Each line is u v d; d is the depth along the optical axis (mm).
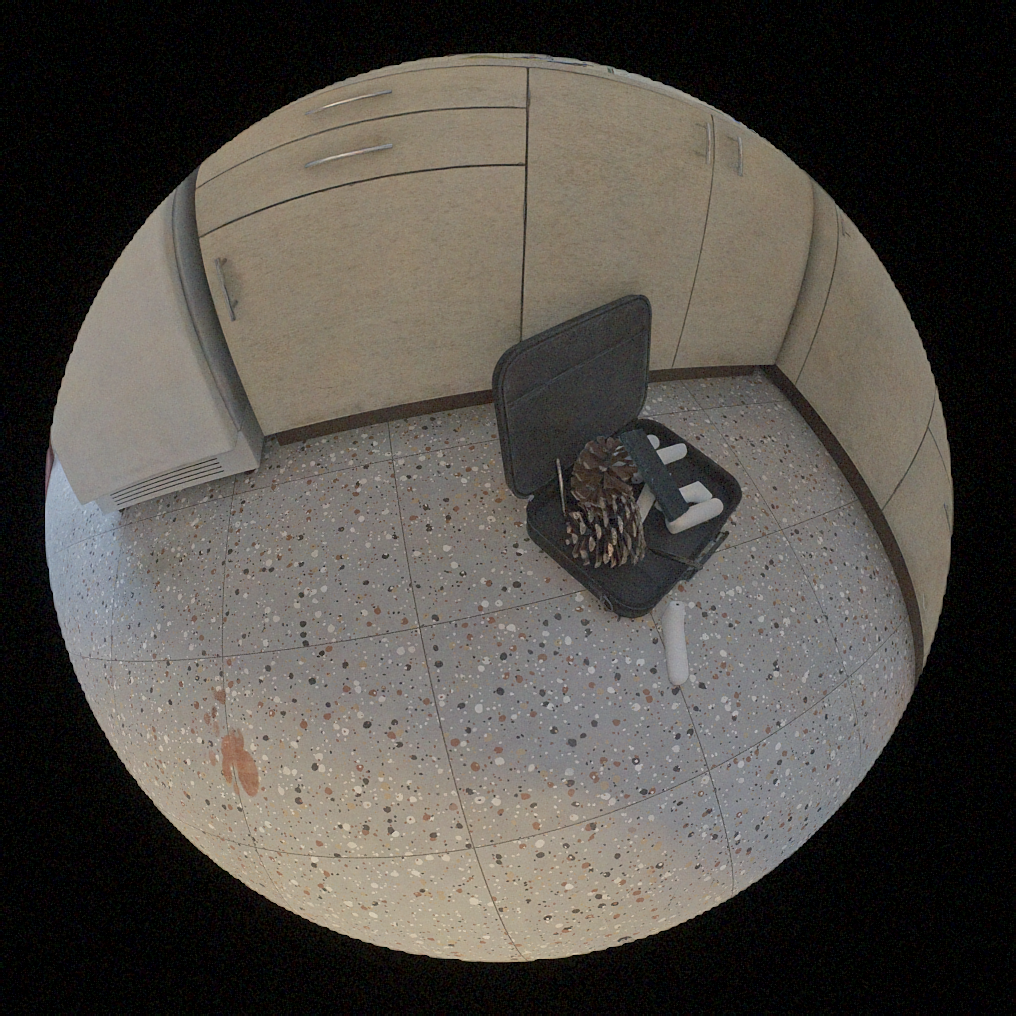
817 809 471
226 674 687
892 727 510
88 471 654
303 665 714
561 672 720
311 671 708
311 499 931
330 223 594
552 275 788
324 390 867
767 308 935
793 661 701
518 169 593
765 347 1050
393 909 441
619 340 822
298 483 958
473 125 503
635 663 725
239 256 574
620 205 678
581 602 797
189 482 891
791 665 696
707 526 874
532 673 719
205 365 661
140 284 435
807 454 1035
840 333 802
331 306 725
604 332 777
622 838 536
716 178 620
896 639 679
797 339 986
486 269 750
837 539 867
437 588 813
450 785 603
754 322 970
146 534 865
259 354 750
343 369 842
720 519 841
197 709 633
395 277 717
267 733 629
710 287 865
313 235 601
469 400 1084
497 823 564
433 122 482
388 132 479
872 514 887
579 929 411
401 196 592
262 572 822
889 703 574
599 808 574
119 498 832
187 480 884
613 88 430
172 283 485
